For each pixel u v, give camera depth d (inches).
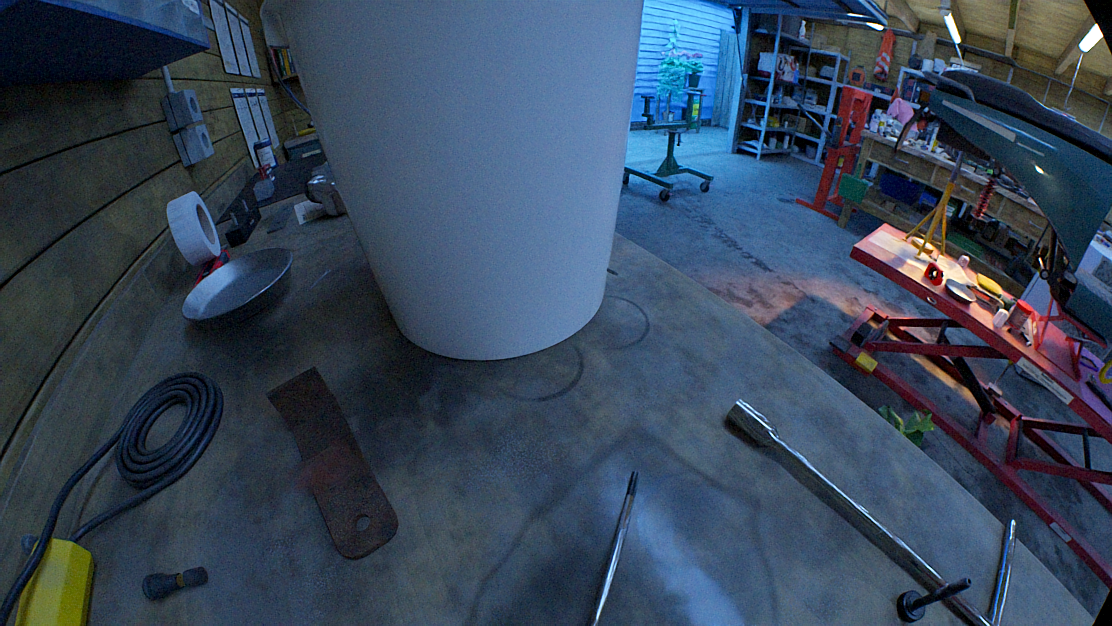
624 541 6.34
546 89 6.23
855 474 6.98
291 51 6.19
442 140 6.45
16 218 5.79
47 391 6.57
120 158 13.10
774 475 7.41
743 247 87.28
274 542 6.47
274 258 15.93
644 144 180.63
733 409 8.42
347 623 5.33
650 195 116.92
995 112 23.08
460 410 9.61
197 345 12.18
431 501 7.56
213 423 8.78
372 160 6.92
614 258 15.54
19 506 3.80
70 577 3.66
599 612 5.21
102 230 11.33
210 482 7.47
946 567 4.53
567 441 8.73
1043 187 20.28
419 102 5.91
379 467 8.23
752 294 70.93
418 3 4.67
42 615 2.48
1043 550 19.04
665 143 184.01
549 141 6.99
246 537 6.46
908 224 77.84
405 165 6.84
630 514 6.75
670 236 92.37
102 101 10.99
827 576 5.34
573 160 7.59
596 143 7.73
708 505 7.10
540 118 6.58
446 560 6.51
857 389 48.81
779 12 112.95
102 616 3.89
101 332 9.76
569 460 8.31
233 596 5.32
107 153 11.83
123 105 13.13
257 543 6.39
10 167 5.29
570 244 9.12
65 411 6.80
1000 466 29.91
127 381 10.42
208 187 27.12
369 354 11.47
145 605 4.53
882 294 69.24
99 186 11.19
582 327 12.07
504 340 10.44
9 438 4.47
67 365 7.88
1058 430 26.32
